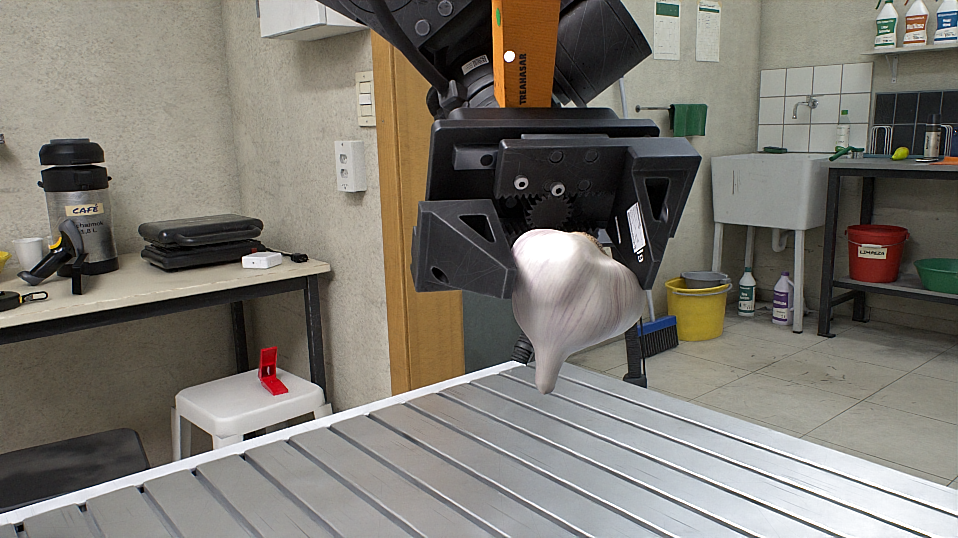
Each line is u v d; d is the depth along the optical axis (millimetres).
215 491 763
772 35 4028
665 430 860
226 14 2179
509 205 347
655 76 3551
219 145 2254
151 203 2150
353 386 1927
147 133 2117
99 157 1802
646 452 806
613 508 700
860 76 3705
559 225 340
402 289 1654
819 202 3602
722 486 731
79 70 1985
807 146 3966
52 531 685
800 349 3424
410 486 748
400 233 1629
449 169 327
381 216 1670
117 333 2140
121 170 2086
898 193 3661
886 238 3405
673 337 3500
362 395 1897
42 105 1941
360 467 792
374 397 1850
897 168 3201
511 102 344
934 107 3482
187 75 2165
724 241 4145
